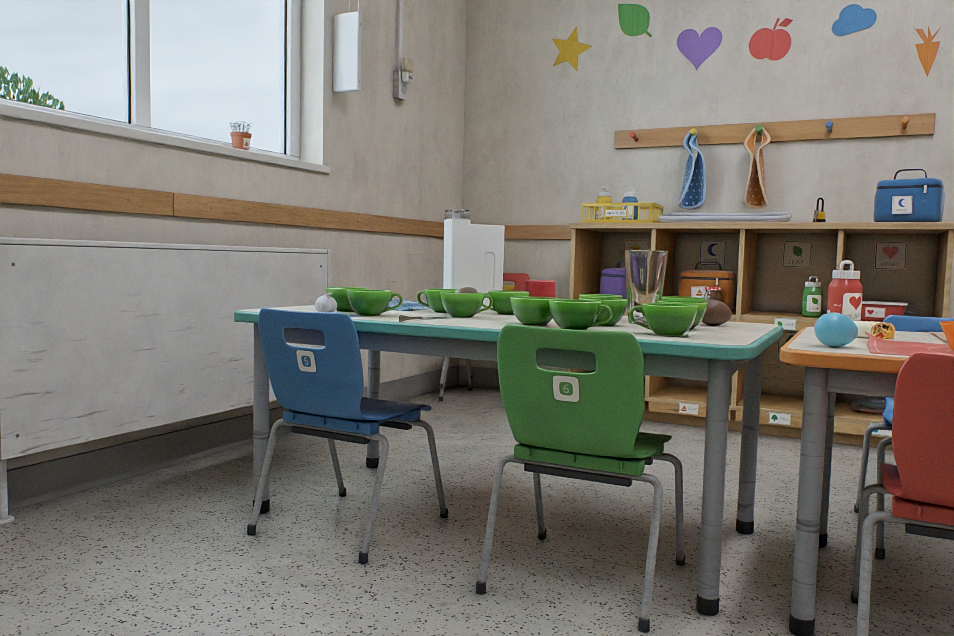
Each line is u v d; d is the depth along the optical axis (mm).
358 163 3028
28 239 1731
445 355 1614
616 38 3408
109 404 1943
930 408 1096
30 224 1859
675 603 1432
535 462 1472
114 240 2069
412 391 3478
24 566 1527
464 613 1371
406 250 3380
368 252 3124
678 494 1553
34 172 1861
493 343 1561
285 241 2676
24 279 1728
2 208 1797
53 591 1418
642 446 1467
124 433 2133
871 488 1357
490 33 3686
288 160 2642
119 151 2067
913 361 1091
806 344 1350
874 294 2988
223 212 2390
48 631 1269
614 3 3402
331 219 2871
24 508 1868
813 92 3058
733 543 1750
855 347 1319
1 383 1695
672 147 3324
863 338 1495
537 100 3596
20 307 1724
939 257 2827
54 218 1913
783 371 3157
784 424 2836
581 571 1570
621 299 1672
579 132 3512
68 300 1826
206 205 2328
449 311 1774
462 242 1996
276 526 1787
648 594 1328
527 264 3670
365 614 1358
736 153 3205
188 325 2156
